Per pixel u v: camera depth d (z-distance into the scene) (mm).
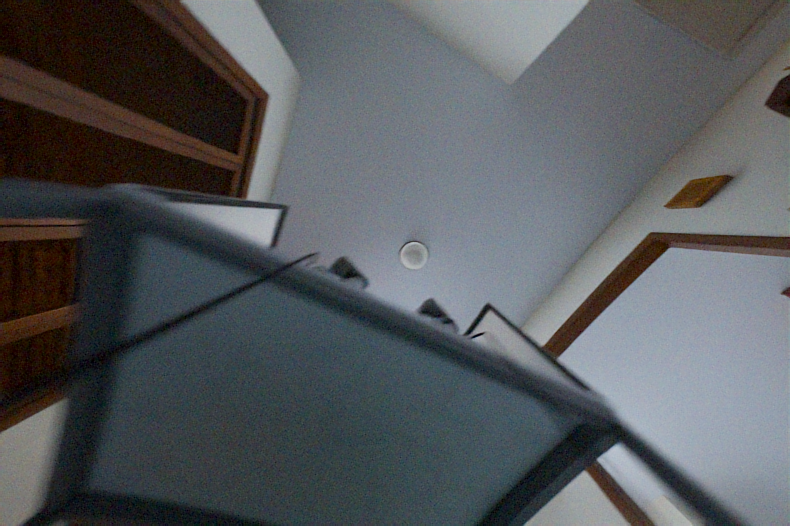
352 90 1654
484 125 1714
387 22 1542
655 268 2062
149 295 446
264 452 587
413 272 2101
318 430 562
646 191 1811
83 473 585
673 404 2534
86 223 365
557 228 1955
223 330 471
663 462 422
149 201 389
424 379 507
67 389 470
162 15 838
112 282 408
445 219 1938
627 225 1808
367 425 555
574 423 538
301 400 532
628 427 482
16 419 986
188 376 510
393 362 493
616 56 1601
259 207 756
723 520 366
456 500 636
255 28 1154
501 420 542
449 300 2192
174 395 527
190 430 562
